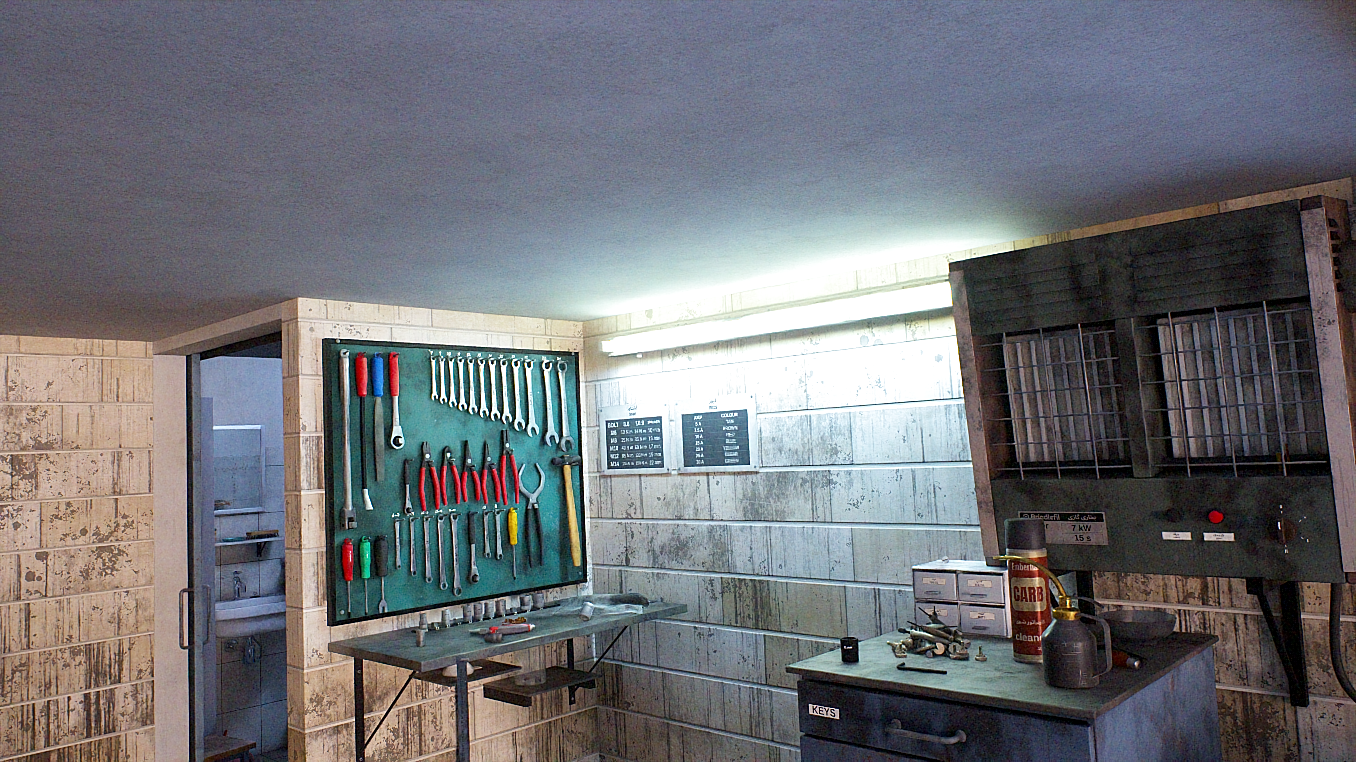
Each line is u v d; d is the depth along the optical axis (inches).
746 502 102.06
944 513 86.49
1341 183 66.71
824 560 95.15
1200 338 66.43
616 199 63.39
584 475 118.92
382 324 100.56
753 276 94.30
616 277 91.43
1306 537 59.93
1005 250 83.17
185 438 122.79
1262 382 64.17
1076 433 72.78
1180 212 73.70
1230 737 70.56
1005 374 77.09
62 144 48.11
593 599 108.44
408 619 99.82
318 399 94.77
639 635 112.51
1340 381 57.88
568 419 116.85
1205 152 58.85
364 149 51.01
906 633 74.77
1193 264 62.62
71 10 34.40
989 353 75.61
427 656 84.34
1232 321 64.76
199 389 123.86
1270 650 68.96
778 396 99.50
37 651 109.30
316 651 92.45
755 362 101.67
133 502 117.79
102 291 86.58
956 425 85.90
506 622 97.99
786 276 95.16
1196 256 62.34
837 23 38.38
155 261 75.42
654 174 58.08
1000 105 48.78
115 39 36.84
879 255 86.63
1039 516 71.26
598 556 117.66
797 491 97.58
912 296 86.06
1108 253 66.19
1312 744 67.10
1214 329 65.54
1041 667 61.87
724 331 101.31
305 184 56.81
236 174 54.28
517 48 39.33
